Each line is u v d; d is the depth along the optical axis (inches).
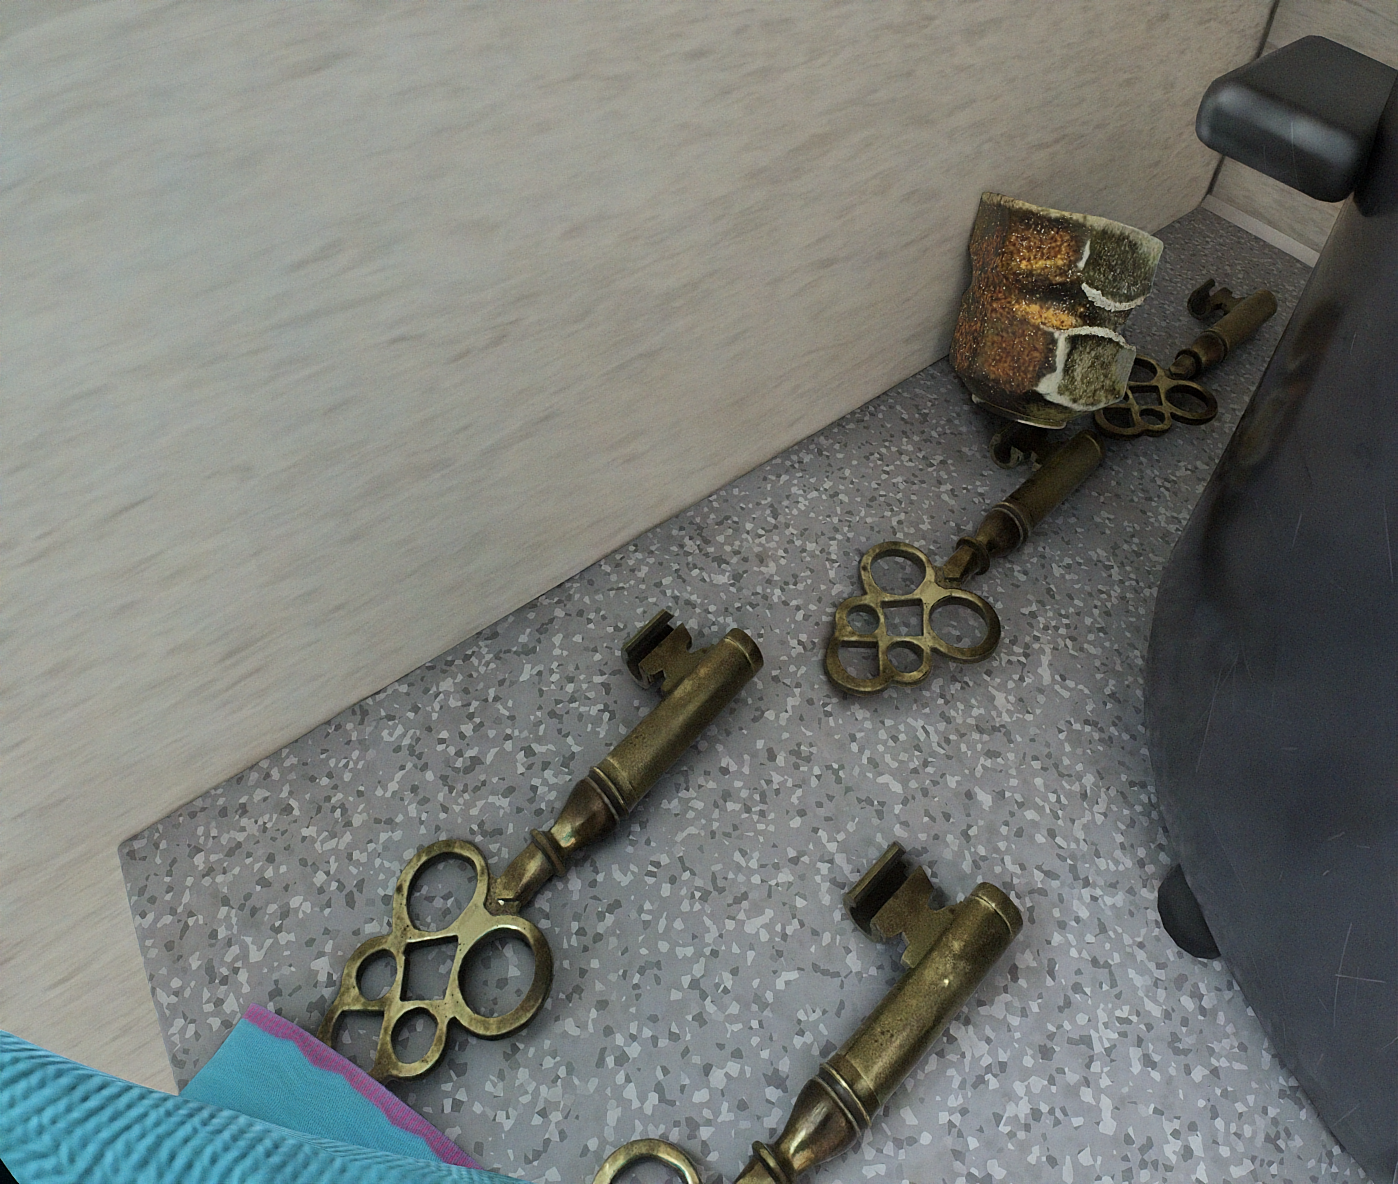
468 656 9.40
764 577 10.31
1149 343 14.11
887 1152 6.25
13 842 6.86
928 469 11.74
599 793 7.73
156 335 5.68
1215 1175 6.00
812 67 8.48
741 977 7.19
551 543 9.78
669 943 7.37
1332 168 5.72
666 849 7.96
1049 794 8.43
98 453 5.80
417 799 8.21
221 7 4.88
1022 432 12.36
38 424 5.39
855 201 10.11
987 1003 7.05
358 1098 6.17
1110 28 11.81
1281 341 7.11
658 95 7.46
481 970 7.14
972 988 6.66
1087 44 11.63
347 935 7.27
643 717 8.94
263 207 5.74
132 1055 9.53
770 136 8.62
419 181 6.43
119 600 6.51
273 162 5.62
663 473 10.47
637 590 10.12
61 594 6.12
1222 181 17.62
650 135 7.64
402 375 7.27
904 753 8.73
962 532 10.93
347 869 7.69
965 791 8.44
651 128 7.60
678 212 8.36
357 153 5.99
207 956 7.03
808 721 8.96
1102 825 8.19
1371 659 4.96
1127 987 7.11
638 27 6.95
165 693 7.28
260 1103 6.14
